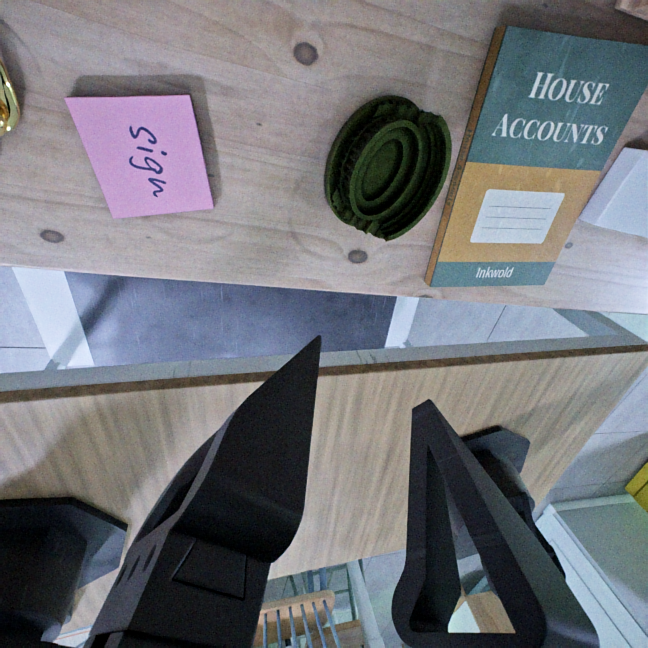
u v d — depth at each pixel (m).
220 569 0.060
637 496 2.871
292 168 0.299
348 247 0.352
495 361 0.458
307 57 0.260
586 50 0.290
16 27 0.221
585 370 0.516
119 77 0.242
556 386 0.522
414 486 0.135
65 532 0.425
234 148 0.280
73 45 0.229
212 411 0.387
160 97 0.244
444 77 0.289
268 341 0.994
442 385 0.457
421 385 0.447
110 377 0.360
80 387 0.344
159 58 0.241
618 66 0.303
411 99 0.292
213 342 0.952
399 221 0.289
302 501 0.068
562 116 0.314
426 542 0.121
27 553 0.388
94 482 0.403
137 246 0.304
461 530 0.525
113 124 0.246
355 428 0.463
